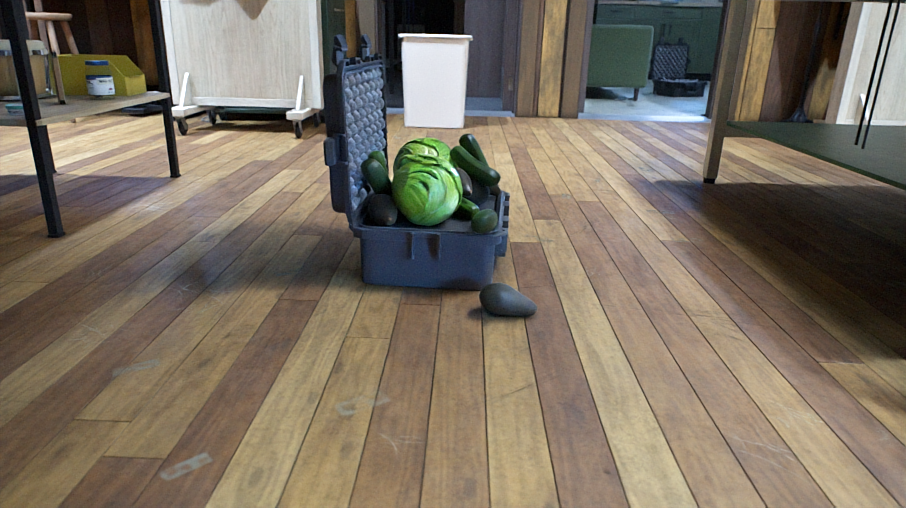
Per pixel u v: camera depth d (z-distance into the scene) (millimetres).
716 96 2318
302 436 860
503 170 2535
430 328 1180
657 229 1818
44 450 818
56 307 1225
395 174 1349
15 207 1866
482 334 1175
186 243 1600
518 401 954
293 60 3127
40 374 993
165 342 1102
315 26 3066
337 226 1768
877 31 2859
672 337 1170
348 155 1276
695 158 2889
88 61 1884
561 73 4065
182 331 1143
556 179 2404
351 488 765
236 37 3096
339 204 1315
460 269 1338
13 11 1432
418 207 1314
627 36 5083
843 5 3861
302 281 1381
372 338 1136
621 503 752
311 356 1069
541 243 1671
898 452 859
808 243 1729
